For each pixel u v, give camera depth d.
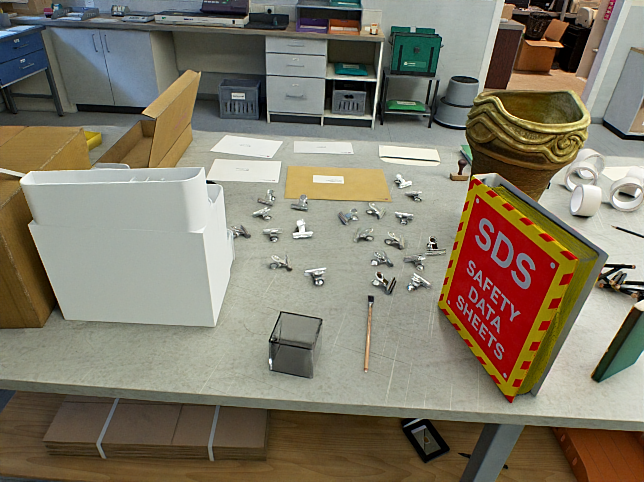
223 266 0.922
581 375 0.808
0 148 0.904
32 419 1.296
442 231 1.199
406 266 1.061
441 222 1.238
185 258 0.773
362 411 0.748
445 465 1.239
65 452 1.202
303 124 4.091
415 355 0.831
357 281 1.006
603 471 1.237
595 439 1.319
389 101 4.252
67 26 3.651
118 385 0.746
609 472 1.235
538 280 0.650
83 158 1.027
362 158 1.580
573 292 0.625
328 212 1.255
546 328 0.648
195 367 0.785
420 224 1.224
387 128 4.104
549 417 0.735
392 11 4.033
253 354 0.816
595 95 4.357
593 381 0.797
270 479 1.186
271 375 0.779
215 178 1.394
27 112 4.055
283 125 4.046
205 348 0.823
